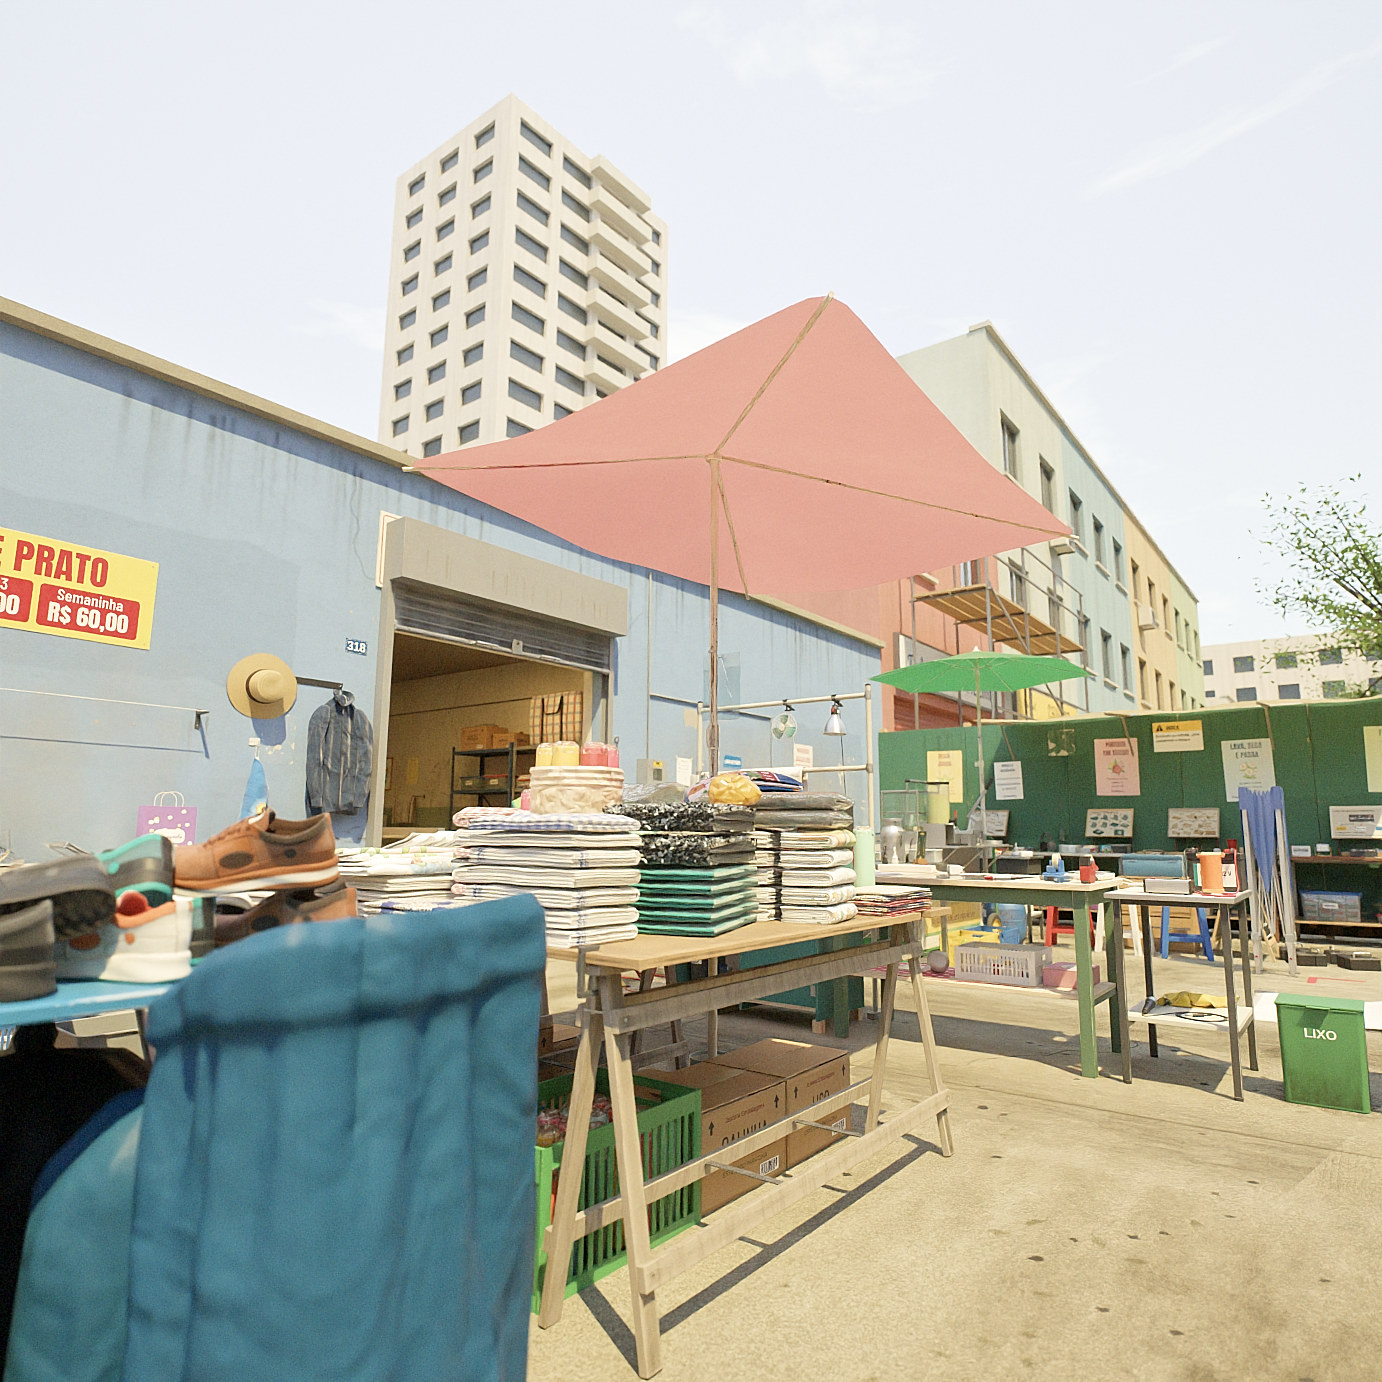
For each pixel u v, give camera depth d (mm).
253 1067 906
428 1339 961
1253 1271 1908
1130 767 9274
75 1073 1350
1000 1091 3272
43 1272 1056
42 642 4130
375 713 5478
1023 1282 1867
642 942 1844
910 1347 1627
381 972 971
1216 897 3252
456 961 1050
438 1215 1008
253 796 4754
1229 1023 3191
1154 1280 1873
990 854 8044
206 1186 878
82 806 4200
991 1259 1970
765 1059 2743
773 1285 1853
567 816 1798
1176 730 9049
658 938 1916
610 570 7380
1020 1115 2989
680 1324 1702
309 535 5261
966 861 6978
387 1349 913
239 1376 849
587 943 1760
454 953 1048
